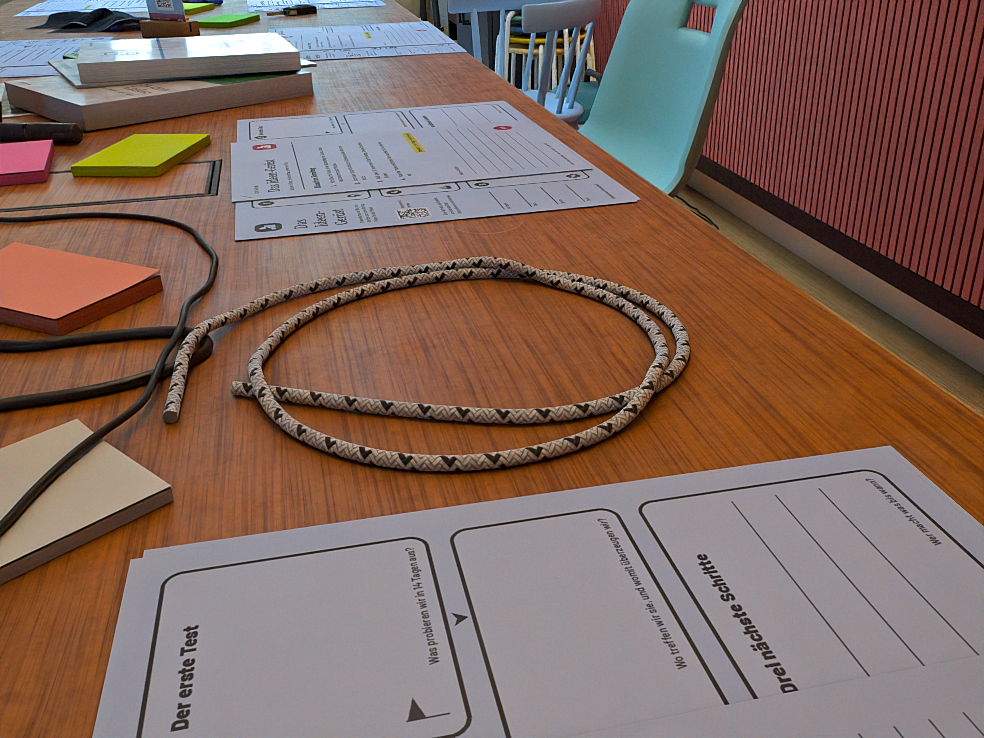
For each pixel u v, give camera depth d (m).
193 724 0.270
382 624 0.304
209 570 0.331
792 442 0.399
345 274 0.575
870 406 0.425
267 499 0.371
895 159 2.087
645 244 0.630
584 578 0.322
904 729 0.260
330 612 0.310
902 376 0.450
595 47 3.931
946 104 1.904
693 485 0.370
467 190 0.756
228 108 1.090
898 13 2.016
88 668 0.292
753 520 0.349
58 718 0.275
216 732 0.267
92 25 1.834
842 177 2.285
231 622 0.307
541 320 0.522
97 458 0.389
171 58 1.088
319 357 0.487
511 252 0.623
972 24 1.811
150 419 0.432
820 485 0.368
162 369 0.462
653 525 0.348
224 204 0.741
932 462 0.383
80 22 1.821
